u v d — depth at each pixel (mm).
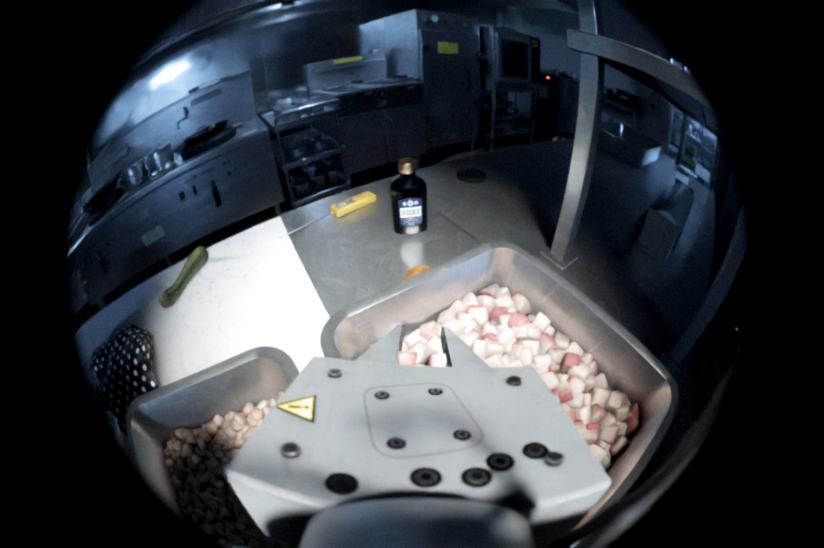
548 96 3388
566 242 460
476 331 336
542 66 3730
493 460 66
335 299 450
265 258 534
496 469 63
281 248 555
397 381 114
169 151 1425
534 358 300
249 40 1738
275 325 411
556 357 299
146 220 1301
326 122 2297
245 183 1646
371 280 478
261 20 1655
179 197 1399
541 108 3609
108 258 1164
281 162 1923
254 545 135
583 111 324
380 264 506
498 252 369
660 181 830
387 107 2356
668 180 856
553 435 74
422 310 349
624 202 666
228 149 1417
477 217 604
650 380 214
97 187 1322
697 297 381
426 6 2332
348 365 125
